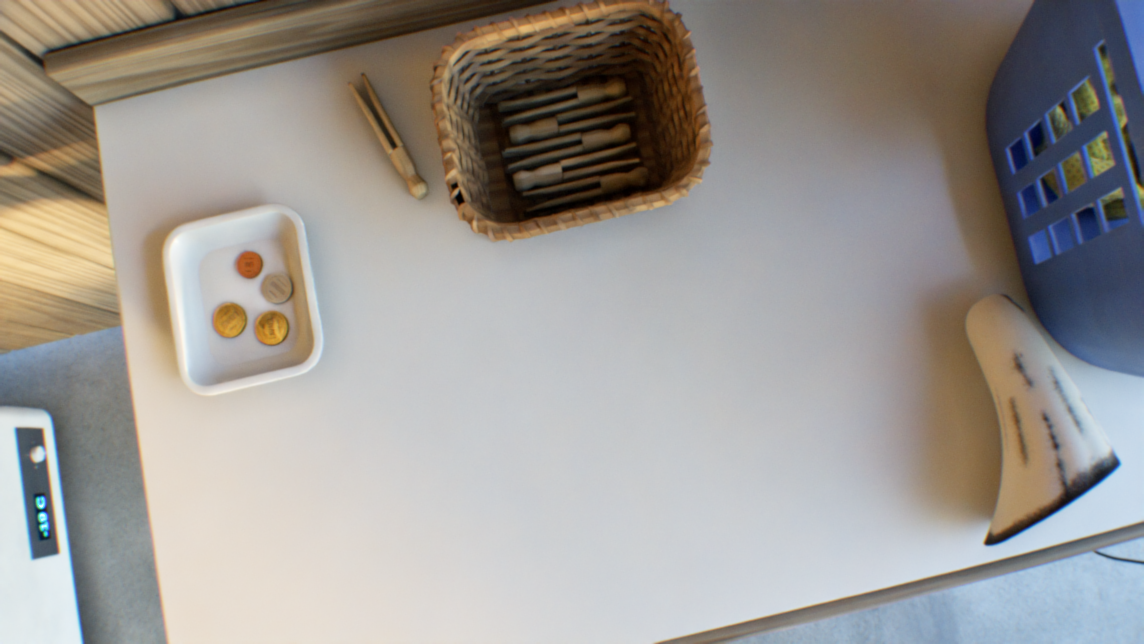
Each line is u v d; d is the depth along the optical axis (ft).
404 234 2.366
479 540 2.272
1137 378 2.312
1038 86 1.991
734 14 2.433
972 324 2.239
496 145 2.374
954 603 5.096
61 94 2.424
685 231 2.364
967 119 2.396
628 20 2.218
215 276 2.342
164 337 2.337
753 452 2.295
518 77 2.309
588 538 2.271
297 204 2.377
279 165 2.390
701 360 2.323
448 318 2.339
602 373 2.320
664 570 2.261
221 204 2.378
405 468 2.294
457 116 2.205
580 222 2.083
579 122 2.326
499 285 2.349
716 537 2.270
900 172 2.379
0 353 5.071
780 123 2.397
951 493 2.280
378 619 2.250
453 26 2.433
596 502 2.282
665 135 2.320
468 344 2.331
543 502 2.282
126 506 5.182
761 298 2.342
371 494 2.287
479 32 2.135
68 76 2.220
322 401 2.315
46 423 5.054
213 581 2.263
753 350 2.326
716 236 2.362
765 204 2.371
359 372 2.324
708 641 2.239
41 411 5.070
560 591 2.256
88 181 3.037
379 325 2.338
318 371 2.325
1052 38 1.875
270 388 2.320
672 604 2.251
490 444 2.300
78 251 3.699
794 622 2.243
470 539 2.272
